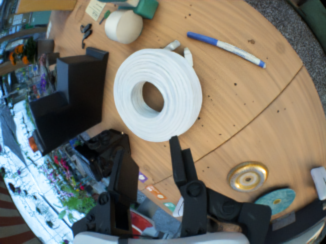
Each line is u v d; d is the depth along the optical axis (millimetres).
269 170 183
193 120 203
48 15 1620
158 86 185
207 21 148
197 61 187
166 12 169
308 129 110
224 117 202
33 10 114
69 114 252
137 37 217
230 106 190
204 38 154
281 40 95
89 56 266
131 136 342
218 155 236
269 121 159
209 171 262
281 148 157
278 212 173
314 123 97
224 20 134
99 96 323
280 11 343
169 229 2898
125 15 146
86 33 263
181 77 158
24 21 1058
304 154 123
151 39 206
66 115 244
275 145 164
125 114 237
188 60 184
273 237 146
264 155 182
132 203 85
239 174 215
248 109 174
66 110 238
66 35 333
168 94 177
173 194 365
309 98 96
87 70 238
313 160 106
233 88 176
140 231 586
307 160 119
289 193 152
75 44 321
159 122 209
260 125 171
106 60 272
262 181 189
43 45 350
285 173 160
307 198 114
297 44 399
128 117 238
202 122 227
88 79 256
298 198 138
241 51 138
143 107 247
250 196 228
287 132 143
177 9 158
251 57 133
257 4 452
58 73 220
